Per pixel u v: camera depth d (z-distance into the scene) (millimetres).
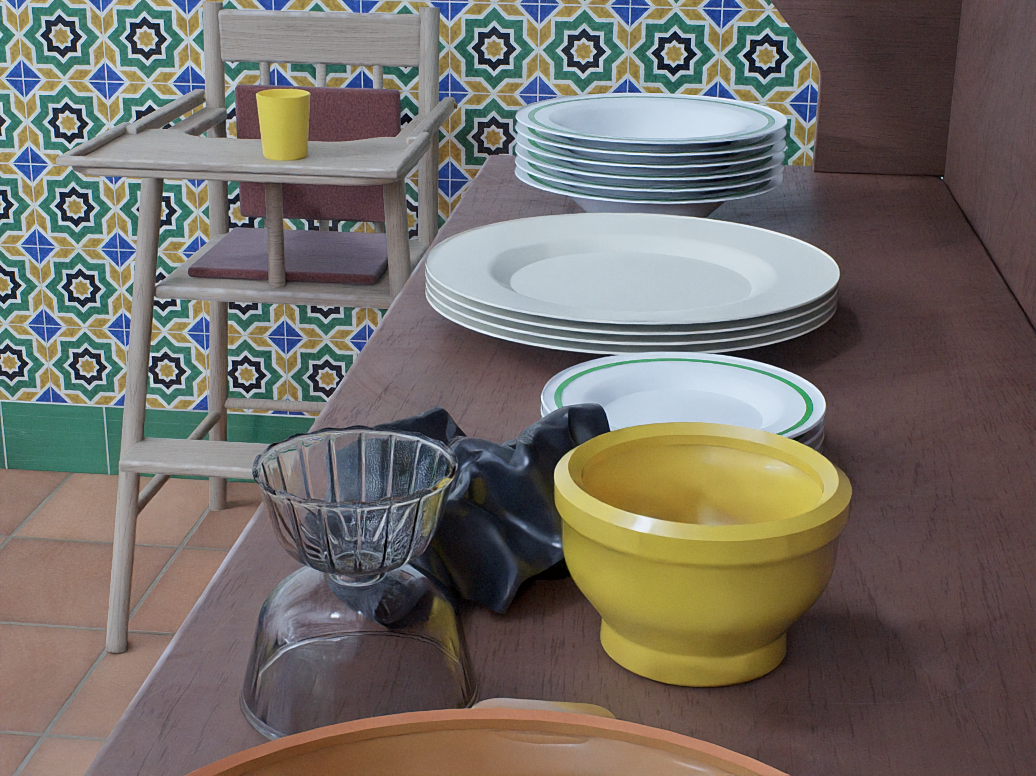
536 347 1061
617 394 895
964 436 919
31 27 2796
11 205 2908
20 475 3054
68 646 2439
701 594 618
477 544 706
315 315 2911
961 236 1352
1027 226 1165
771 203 1457
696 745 515
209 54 2536
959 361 1044
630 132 1447
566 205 1440
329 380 2949
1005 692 652
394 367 1020
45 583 2634
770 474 697
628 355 929
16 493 2974
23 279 2952
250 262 2394
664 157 1317
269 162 2110
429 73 2505
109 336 2970
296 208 2575
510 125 2757
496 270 1118
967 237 1349
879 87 1550
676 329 998
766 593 622
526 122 1359
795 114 2696
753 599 621
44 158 2871
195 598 2591
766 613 626
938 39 1529
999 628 703
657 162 1307
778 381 894
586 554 640
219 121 2532
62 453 3058
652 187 1305
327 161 2120
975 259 1283
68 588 2618
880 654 680
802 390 878
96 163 2063
